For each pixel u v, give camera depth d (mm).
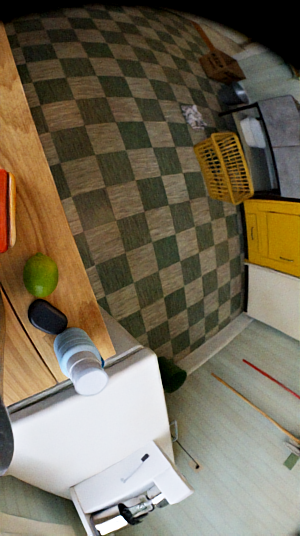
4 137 230
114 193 1186
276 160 1026
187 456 1143
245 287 2038
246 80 877
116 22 507
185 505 808
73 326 396
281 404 1126
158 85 949
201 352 1989
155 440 718
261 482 706
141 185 1232
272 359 1536
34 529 404
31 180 278
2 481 523
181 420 1436
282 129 775
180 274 1610
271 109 722
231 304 2078
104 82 836
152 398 583
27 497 573
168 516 772
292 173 958
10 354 361
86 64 723
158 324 1690
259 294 1849
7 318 338
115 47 683
